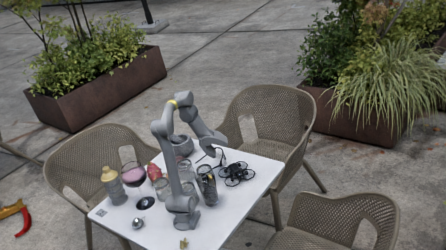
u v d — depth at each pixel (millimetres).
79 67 4173
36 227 2941
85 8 10413
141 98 4592
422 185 2476
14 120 4811
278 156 2324
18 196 3353
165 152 1430
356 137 2940
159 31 6989
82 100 4109
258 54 4997
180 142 1984
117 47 4502
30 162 3819
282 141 2425
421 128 2967
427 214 2280
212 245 1456
